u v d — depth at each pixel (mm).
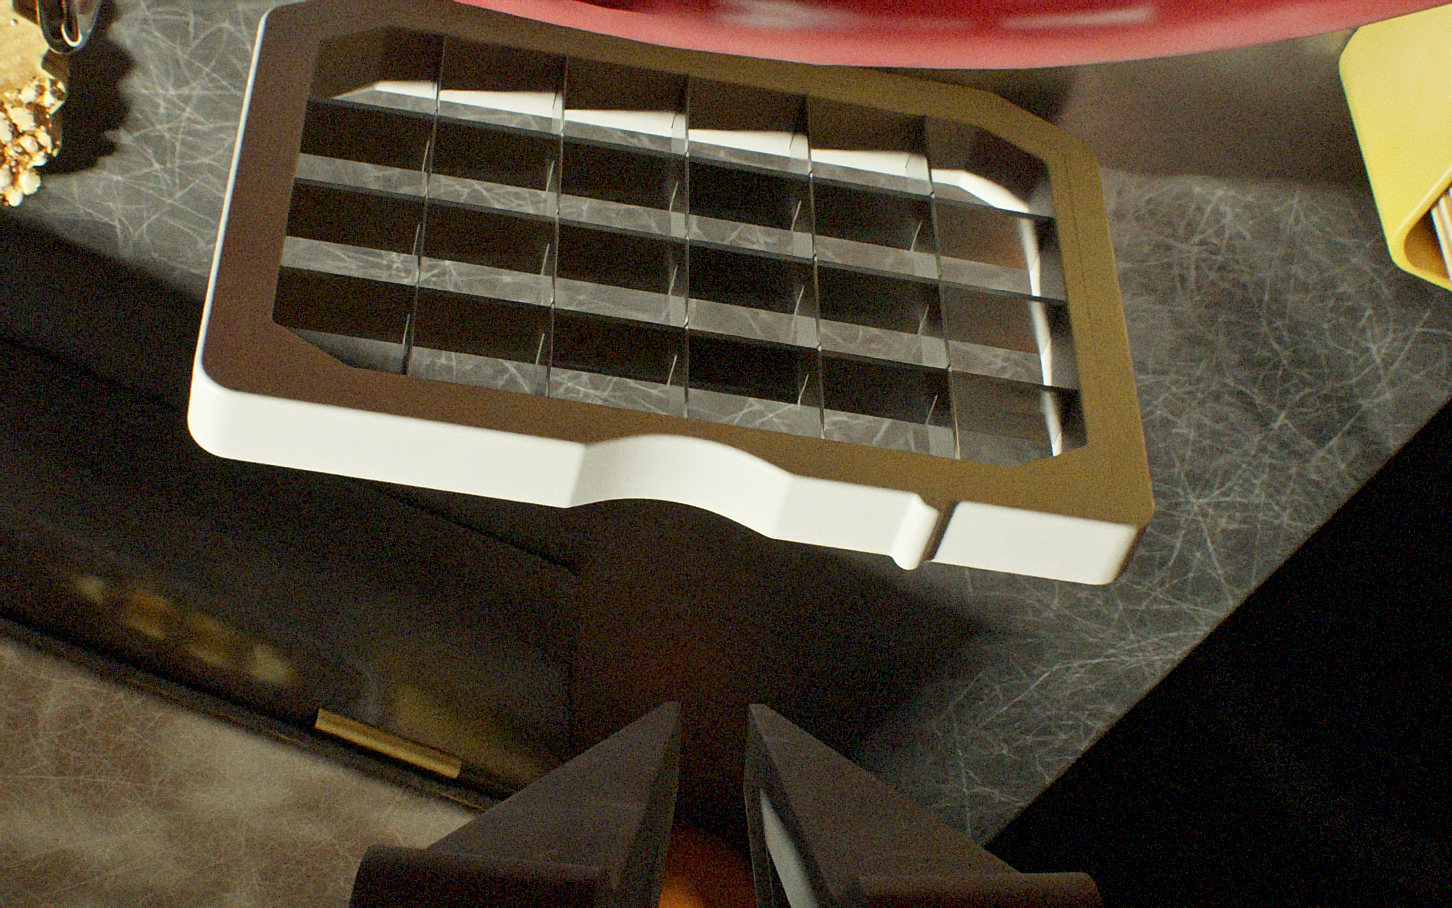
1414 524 824
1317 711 904
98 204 481
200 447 513
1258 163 474
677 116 452
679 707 286
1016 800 604
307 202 416
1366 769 927
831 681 575
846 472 392
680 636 565
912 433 522
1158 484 532
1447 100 416
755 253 423
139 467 501
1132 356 508
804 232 434
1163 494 534
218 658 483
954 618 560
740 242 488
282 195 407
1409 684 894
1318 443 524
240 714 478
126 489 496
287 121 419
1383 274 492
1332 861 1657
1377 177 430
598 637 565
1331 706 902
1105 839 1217
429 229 420
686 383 398
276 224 403
